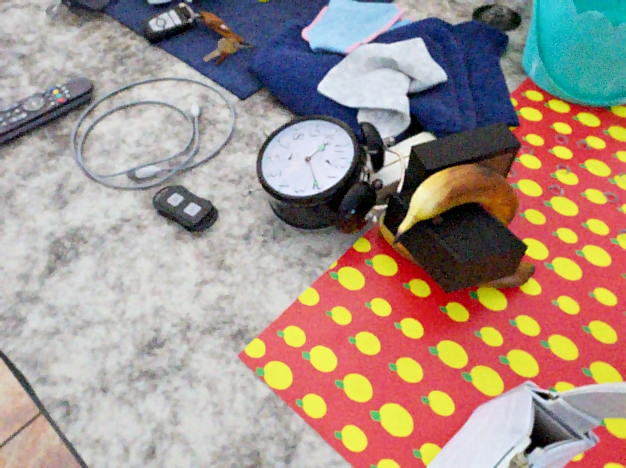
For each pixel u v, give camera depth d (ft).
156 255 1.721
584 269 1.657
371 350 1.498
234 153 2.012
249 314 1.581
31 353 1.513
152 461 1.326
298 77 2.099
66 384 1.454
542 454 0.870
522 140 2.027
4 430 4.237
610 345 1.497
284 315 1.572
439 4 2.660
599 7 2.331
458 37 2.401
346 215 1.584
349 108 2.012
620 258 1.681
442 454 1.148
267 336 1.530
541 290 1.612
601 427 1.357
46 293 1.637
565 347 1.495
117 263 1.704
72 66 2.377
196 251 1.729
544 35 2.079
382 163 1.723
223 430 1.371
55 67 2.374
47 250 1.740
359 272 1.663
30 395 1.457
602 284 1.622
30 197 1.887
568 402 0.765
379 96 1.926
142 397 1.428
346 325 1.548
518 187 1.876
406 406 1.398
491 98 2.114
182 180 1.928
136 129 2.106
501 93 2.129
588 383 1.430
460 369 1.459
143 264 1.700
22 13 2.665
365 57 2.080
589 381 1.433
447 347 1.501
